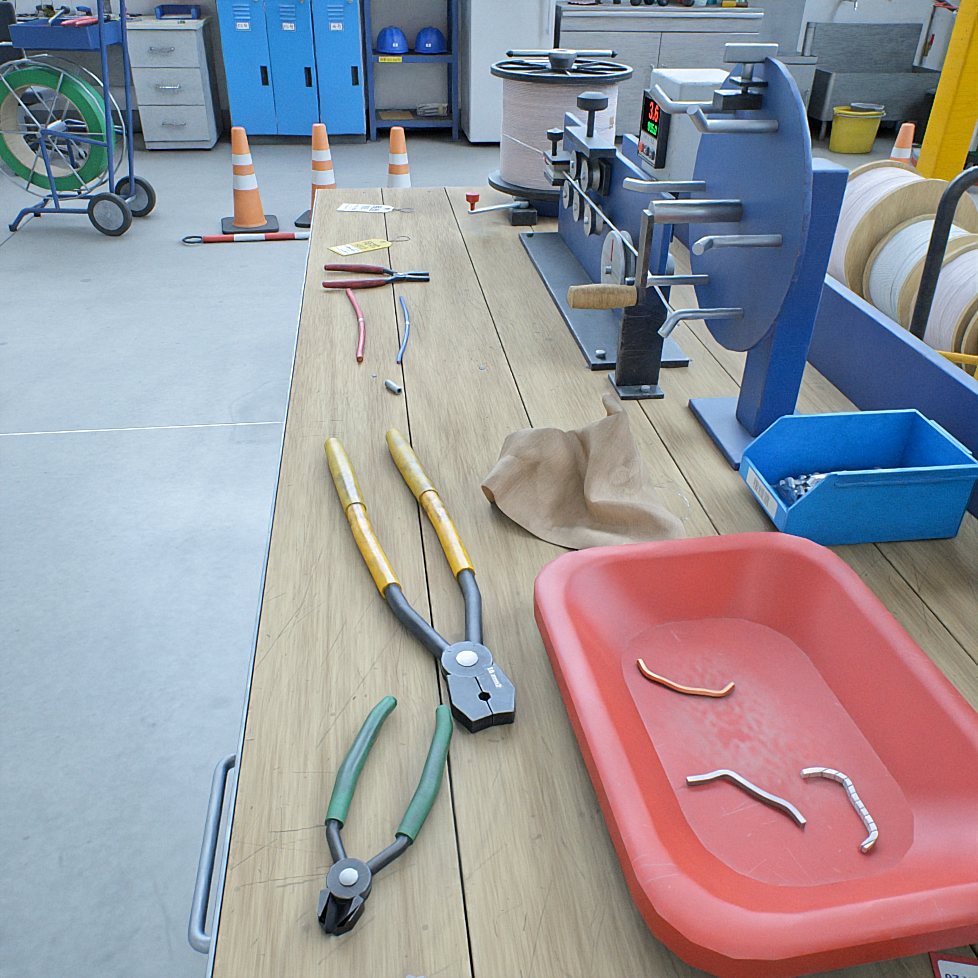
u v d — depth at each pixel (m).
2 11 4.690
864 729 0.561
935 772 0.515
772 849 0.488
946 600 0.684
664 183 0.846
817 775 0.531
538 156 1.528
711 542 0.668
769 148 0.712
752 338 0.764
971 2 3.713
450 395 0.975
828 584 0.638
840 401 0.979
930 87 6.334
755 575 0.662
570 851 0.490
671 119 0.940
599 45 5.847
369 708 0.578
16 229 4.196
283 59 5.693
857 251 3.167
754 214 0.746
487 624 0.651
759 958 0.399
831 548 0.740
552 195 1.535
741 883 0.459
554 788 0.527
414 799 0.504
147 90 5.540
